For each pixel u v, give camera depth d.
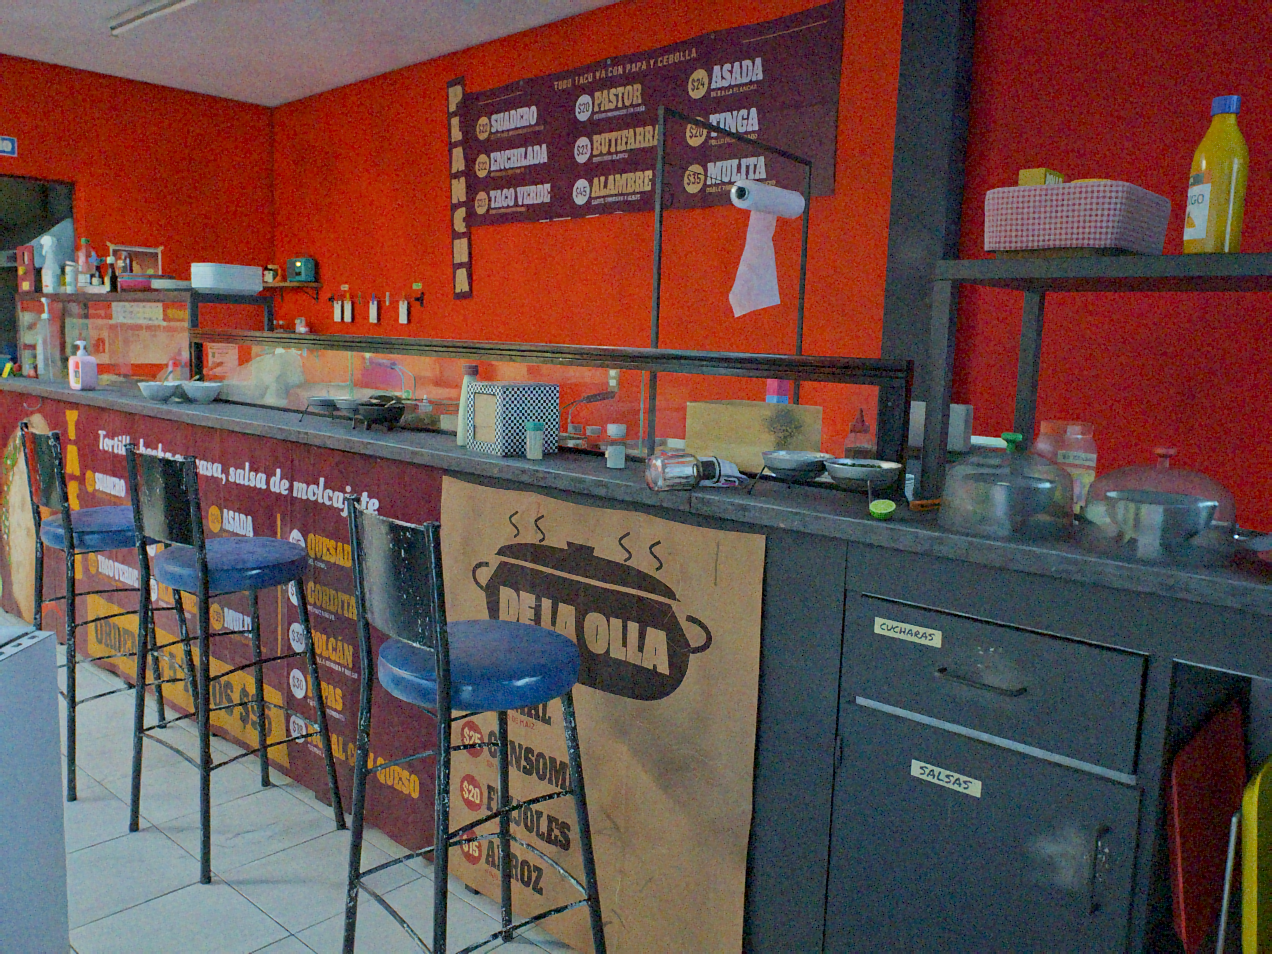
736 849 1.828
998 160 3.247
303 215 6.610
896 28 3.472
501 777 2.090
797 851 1.756
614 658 2.001
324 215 6.411
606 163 4.531
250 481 2.909
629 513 1.949
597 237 4.617
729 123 4.014
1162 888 1.495
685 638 1.870
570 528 2.054
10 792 1.485
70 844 2.551
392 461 2.446
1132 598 1.360
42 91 5.809
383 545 1.699
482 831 2.320
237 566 2.403
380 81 5.834
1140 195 1.650
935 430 1.781
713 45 4.048
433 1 4.497
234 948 2.150
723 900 1.856
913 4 3.282
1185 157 2.858
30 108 5.775
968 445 2.164
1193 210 1.544
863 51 3.569
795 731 1.739
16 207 9.428
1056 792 1.433
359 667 2.606
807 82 3.739
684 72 4.164
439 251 5.527
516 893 2.245
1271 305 2.732
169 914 2.265
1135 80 2.938
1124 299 3.001
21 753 1.510
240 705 2.790
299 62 5.625
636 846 2.001
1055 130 3.111
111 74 6.049
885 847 1.621
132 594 3.524
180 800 2.804
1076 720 1.410
